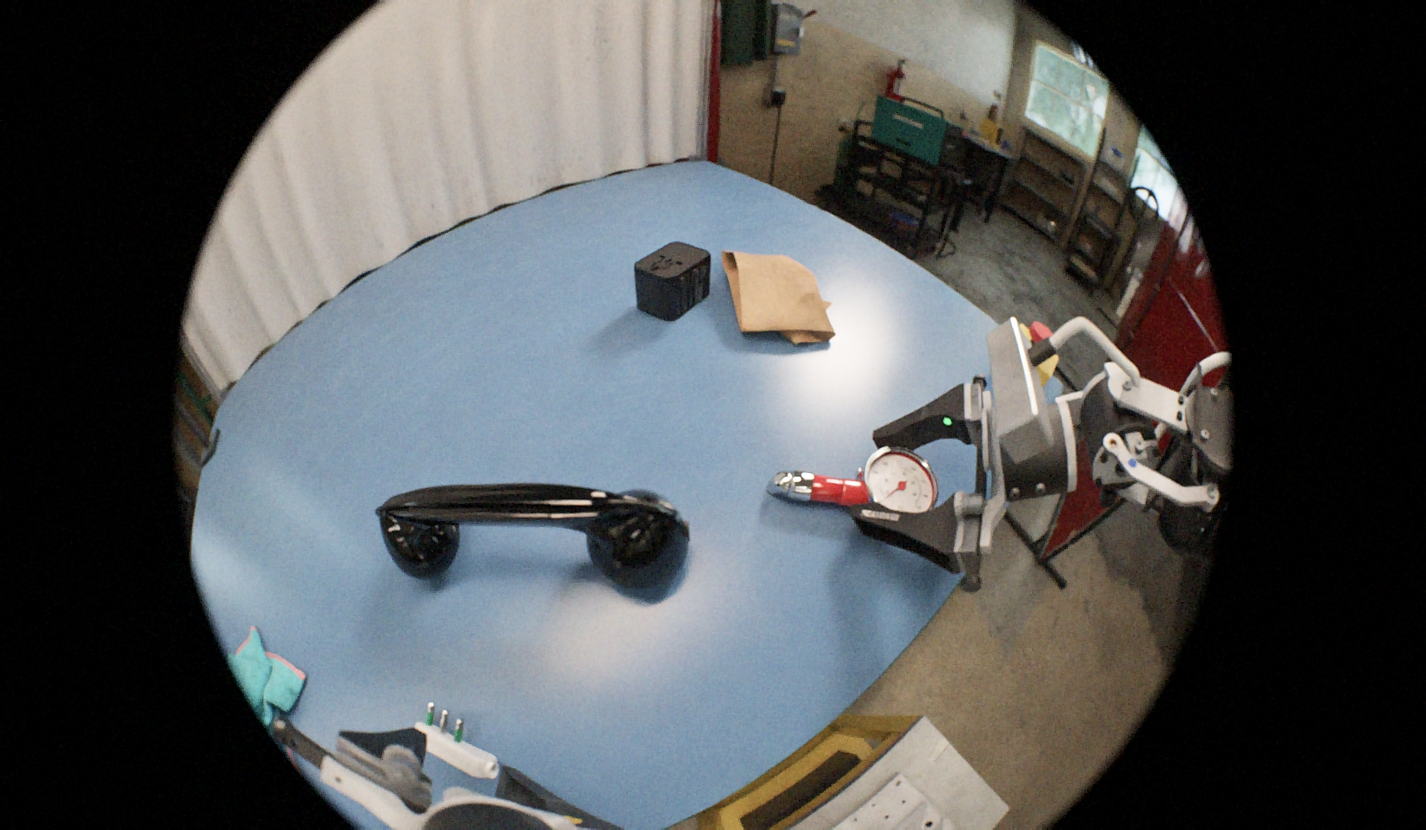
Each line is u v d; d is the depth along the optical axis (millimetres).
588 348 378
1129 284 2158
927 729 352
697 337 392
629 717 191
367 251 493
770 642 224
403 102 345
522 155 580
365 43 187
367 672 171
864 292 464
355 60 199
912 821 240
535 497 189
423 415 321
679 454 308
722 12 1052
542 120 561
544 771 159
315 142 263
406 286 470
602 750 175
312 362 372
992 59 2017
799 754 581
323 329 420
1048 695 641
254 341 377
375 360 369
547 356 370
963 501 185
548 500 189
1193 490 63
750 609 238
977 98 2469
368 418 315
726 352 380
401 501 186
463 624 214
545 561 250
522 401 335
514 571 243
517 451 303
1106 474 136
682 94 676
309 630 172
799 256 508
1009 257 2484
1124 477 127
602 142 659
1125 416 119
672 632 227
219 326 264
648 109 665
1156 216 1496
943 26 1522
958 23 1503
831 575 252
